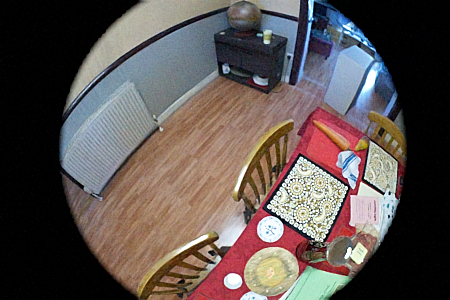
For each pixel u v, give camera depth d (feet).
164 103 6.052
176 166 5.390
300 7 4.158
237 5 4.521
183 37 5.031
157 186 5.043
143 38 3.826
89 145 3.619
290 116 6.270
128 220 4.437
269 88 6.587
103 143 4.048
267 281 1.645
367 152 2.526
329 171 2.420
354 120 6.101
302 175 2.409
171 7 3.796
